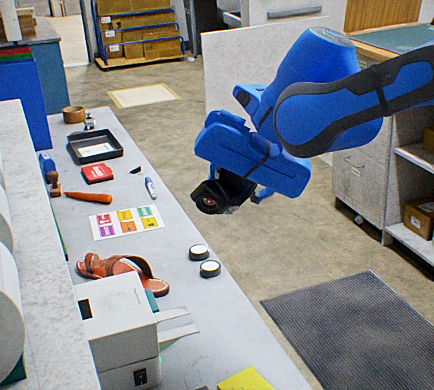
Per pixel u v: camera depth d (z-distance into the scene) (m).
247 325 1.207
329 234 2.984
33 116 2.087
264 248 2.897
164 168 3.840
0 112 0.991
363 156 2.823
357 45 2.649
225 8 6.804
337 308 2.442
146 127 4.566
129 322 1.006
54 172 1.783
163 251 1.481
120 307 1.044
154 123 4.639
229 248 2.915
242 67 3.695
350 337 2.281
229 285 1.335
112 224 1.615
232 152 0.963
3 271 0.411
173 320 1.235
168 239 1.532
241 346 1.152
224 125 0.938
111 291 1.089
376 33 2.827
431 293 2.512
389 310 2.415
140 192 1.792
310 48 0.834
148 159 3.991
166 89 5.462
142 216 1.646
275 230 3.048
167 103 5.084
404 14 2.954
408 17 2.973
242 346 1.152
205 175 3.708
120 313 1.029
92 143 2.178
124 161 2.017
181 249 1.484
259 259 2.812
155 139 4.323
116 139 2.126
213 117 0.942
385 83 0.696
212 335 1.186
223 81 3.683
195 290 1.325
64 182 1.888
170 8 6.533
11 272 0.426
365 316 2.388
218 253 2.879
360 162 2.859
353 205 3.003
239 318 1.229
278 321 2.386
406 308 2.421
